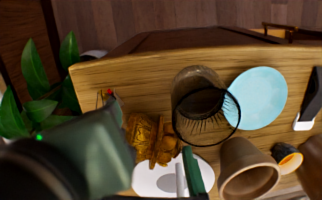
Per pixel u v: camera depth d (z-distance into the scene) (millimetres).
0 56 582
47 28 902
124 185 94
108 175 91
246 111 298
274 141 337
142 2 942
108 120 99
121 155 97
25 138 78
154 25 1008
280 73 244
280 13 926
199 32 701
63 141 85
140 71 273
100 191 93
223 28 777
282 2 891
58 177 71
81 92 291
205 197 163
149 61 265
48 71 930
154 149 240
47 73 920
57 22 983
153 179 368
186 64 266
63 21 982
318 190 257
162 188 383
